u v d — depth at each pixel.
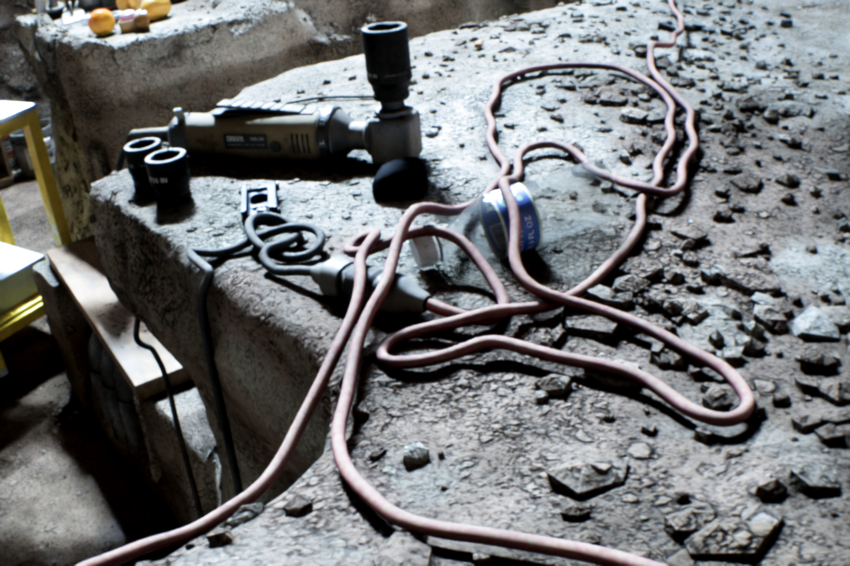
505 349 0.714
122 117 2.262
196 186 1.130
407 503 0.590
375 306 0.749
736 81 1.217
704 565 0.465
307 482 0.654
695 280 0.798
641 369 0.688
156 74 2.242
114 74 2.210
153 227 1.045
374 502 0.570
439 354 0.716
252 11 2.325
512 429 0.645
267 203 1.017
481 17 2.598
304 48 2.405
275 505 0.630
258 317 0.853
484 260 0.809
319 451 0.828
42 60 2.389
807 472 0.508
